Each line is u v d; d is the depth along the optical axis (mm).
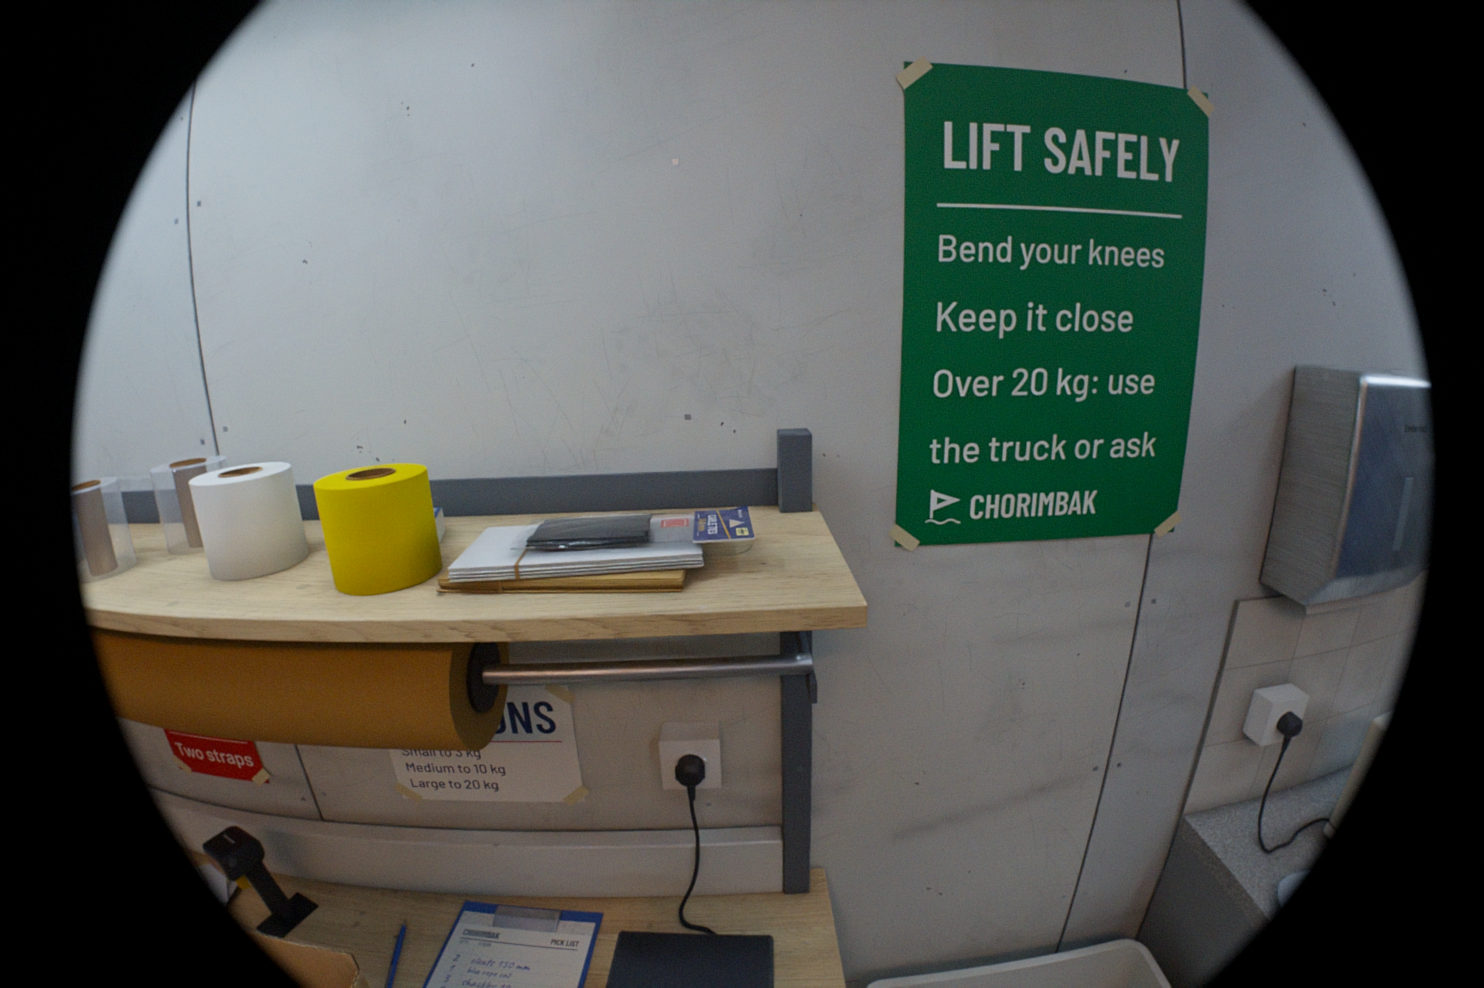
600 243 691
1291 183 698
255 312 687
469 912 818
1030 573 817
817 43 646
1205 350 751
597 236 689
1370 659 887
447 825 884
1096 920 1006
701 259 700
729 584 519
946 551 803
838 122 669
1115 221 704
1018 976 929
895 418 756
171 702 522
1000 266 713
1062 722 882
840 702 853
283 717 529
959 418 757
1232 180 697
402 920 796
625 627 471
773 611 473
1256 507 811
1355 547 691
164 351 690
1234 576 836
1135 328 738
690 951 639
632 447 751
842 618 477
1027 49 654
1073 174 689
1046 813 926
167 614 455
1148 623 847
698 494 739
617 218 685
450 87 639
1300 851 790
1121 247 712
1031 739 886
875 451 765
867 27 643
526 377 724
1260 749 913
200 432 719
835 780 887
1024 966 926
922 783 896
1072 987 948
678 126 663
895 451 767
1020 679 858
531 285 699
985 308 725
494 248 686
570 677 602
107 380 692
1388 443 657
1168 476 789
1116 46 654
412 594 509
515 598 500
